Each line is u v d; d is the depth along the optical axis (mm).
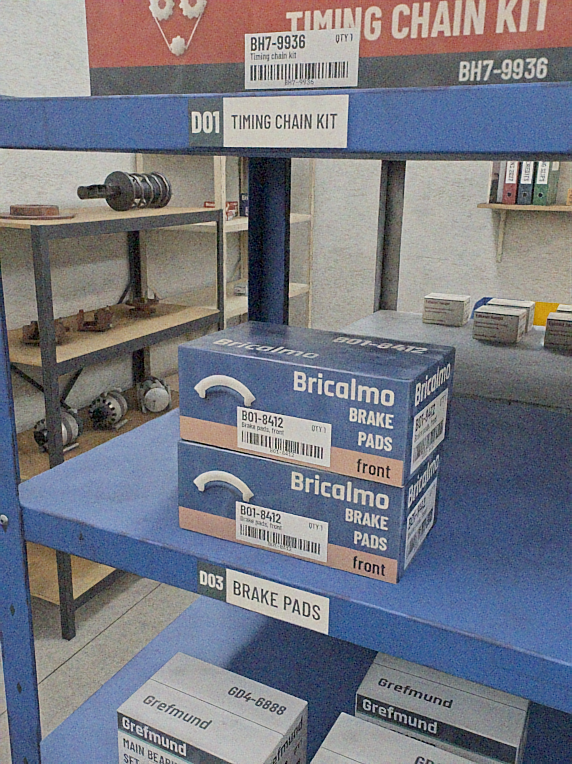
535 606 463
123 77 474
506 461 687
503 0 374
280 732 615
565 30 366
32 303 3015
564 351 1097
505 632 436
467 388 908
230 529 530
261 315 970
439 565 507
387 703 652
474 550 528
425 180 3984
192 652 822
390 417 451
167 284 3828
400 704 649
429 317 1275
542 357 1061
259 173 915
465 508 591
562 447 723
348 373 457
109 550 553
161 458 680
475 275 3987
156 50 459
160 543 530
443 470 664
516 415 813
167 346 3906
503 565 509
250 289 936
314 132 400
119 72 474
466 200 3913
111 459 676
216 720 627
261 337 541
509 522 570
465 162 3870
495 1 376
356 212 4202
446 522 568
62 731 708
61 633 2772
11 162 2824
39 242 2325
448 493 618
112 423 3055
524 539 545
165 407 3312
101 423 3059
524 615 453
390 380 445
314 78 422
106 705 742
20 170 2867
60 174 3055
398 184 1322
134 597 3002
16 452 618
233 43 438
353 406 461
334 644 839
